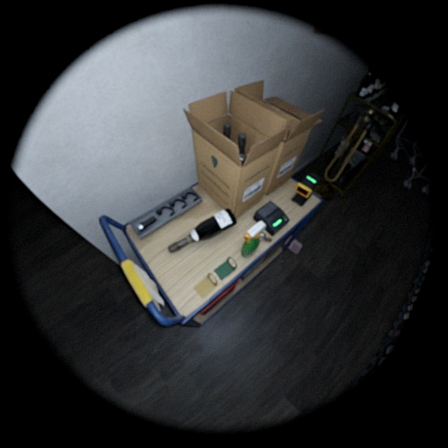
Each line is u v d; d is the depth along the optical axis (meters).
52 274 1.559
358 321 1.406
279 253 1.558
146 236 0.867
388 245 1.778
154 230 0.875
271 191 1.013
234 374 1.228
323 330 1.381
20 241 1.716
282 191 1.027
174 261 0.807
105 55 0.442
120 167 0.739
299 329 1.389
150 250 0.831
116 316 1.411
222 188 0.837
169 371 1.227
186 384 1.186
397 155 2.464
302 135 0.784
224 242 0.858
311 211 0.954
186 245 0.847
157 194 0.989
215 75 0.724
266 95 1.003
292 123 0.859
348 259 1.699
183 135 0.839
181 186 1.072
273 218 0.861
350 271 1.637
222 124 0.846
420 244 1.781
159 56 0.543
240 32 0.640
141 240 0.856
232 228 0.898
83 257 1.662
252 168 0.693
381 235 1.841
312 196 1.013
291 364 1.259
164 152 0.835
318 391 1.147
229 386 1.186
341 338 1.343
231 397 1.147
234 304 1.489
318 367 1.240
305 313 1.453
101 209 0.811
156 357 1.273
